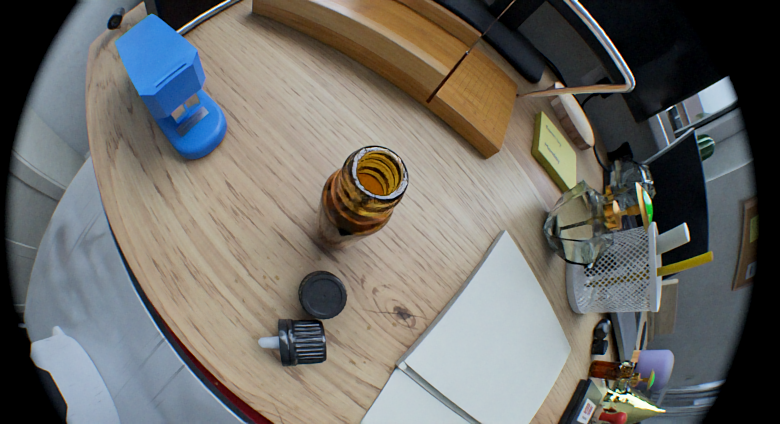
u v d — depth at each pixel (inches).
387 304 4.70
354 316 4.43
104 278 4.57
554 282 6.71
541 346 5.73
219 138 3.98
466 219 5.79
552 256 6.89
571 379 6.50
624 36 4.25
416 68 5.11
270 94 4.73
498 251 5.68
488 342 5.07
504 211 6.35
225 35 4.54
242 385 3.37
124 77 3.08
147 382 4.43
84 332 3.22
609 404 7.18
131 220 3.10
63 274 3.04
